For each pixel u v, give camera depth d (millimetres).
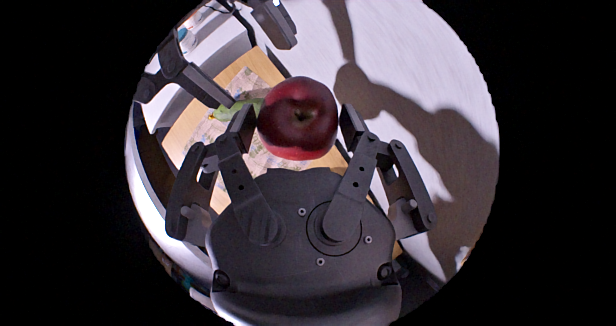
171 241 318
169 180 907
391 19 56
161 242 299
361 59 115
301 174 64
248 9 184
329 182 61
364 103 169
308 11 106
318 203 55
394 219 58
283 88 94
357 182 56
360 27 84
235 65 283
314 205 54
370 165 62
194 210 51
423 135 112
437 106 78
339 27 100
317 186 60
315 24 119
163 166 867
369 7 59
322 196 57
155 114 225
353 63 129
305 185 60
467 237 81
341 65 149
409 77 85
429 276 411
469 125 56
